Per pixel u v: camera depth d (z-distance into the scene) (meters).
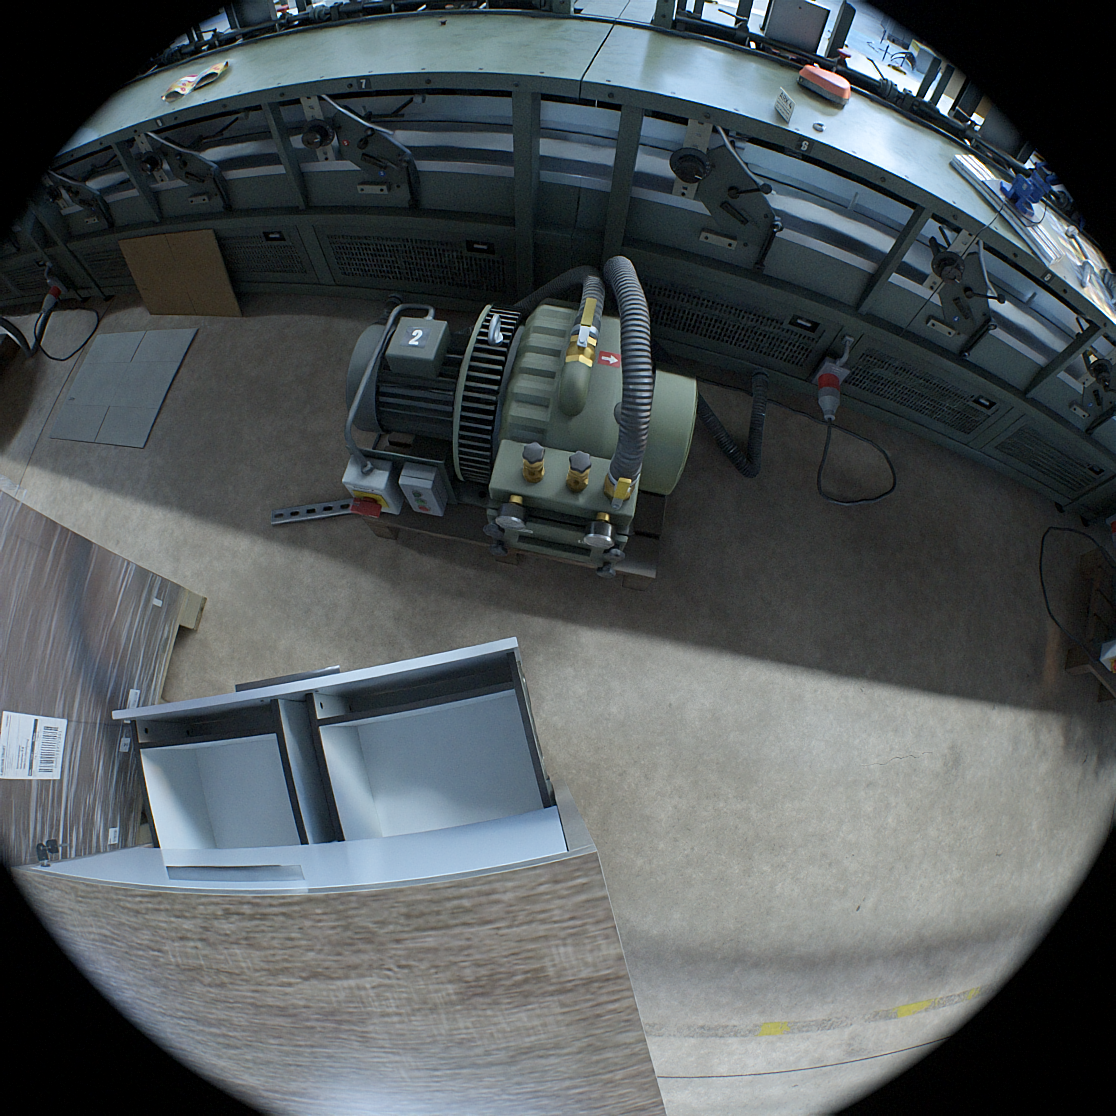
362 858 0.706
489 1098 0.434
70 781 0.831
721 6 1.025
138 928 0.472
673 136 1.271
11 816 0.613
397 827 1.174
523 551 1.301
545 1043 0.467
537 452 0.882
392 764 1.219
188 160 1.092
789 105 0.731
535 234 1.253
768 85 0.818
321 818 1.037
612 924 0.519
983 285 0.953
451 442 1.243
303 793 0.994
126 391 1.583
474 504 1.320
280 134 1.009
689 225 1.170
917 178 0.749
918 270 1.111
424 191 1.222
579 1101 0.435
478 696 1.020
